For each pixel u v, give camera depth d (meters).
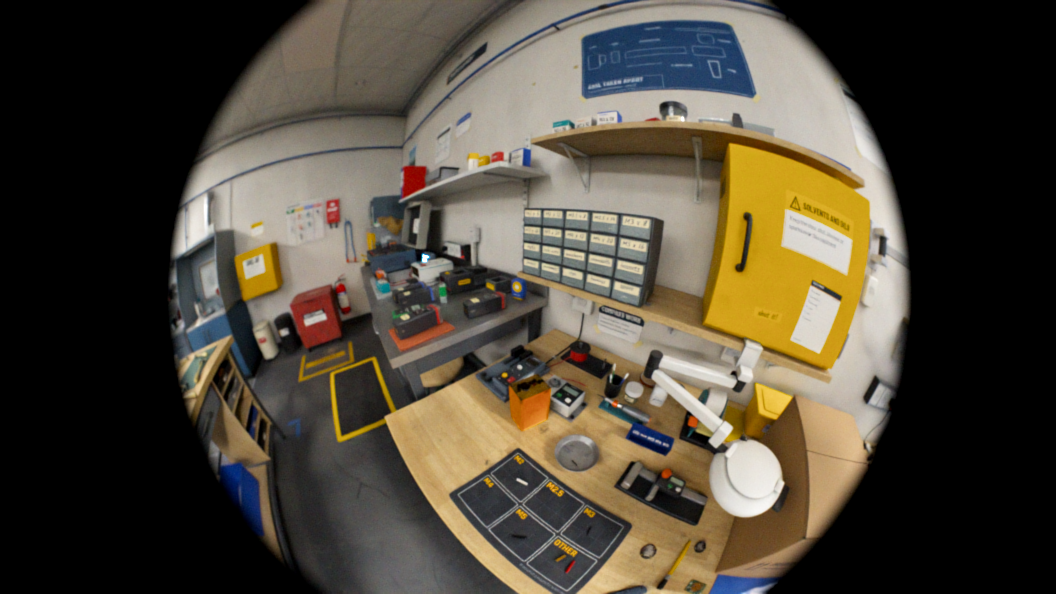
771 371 0.386
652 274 0.486
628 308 0.469
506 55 0.726
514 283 0.928
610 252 0.516
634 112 0.508
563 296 0.928
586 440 0.441
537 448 0.435
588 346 0.759
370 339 1.945
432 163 1.527
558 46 0.544
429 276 1.072
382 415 1.110
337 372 1.346
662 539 0.177
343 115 1.198
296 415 0.739
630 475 0.318
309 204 1.377
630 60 0.416
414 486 0.718
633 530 0.217
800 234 0.174
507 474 0.360
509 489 0.325
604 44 0.431
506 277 1.131
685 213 0.522
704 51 0.228
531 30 0.566
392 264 1.286
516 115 0.828
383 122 1.716
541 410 0.491
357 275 2.167
